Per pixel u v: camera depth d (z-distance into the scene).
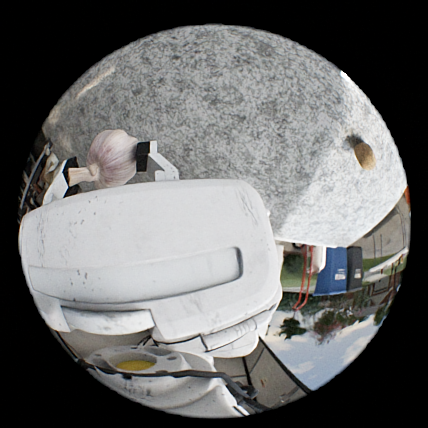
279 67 0.079
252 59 0.080
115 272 0.051
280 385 0.398
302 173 0.242
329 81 0.054
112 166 0.087
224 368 1.449
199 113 0.185
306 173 0.238
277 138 0.195
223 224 0.076
